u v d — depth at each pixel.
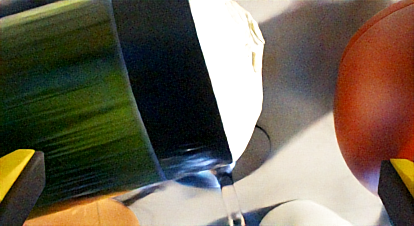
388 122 0.230
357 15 0.289
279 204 0.401
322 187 0.396
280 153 0.359
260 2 0.271
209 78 0.201
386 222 0.450
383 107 0.231
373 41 0.248
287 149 0.357
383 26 0.250
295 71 0.309
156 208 0.375
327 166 0.379
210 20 0.207
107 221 0.338
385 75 0.233
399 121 0.227
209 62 0.202
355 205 0.422
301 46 0.297
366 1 0.283
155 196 0.365
